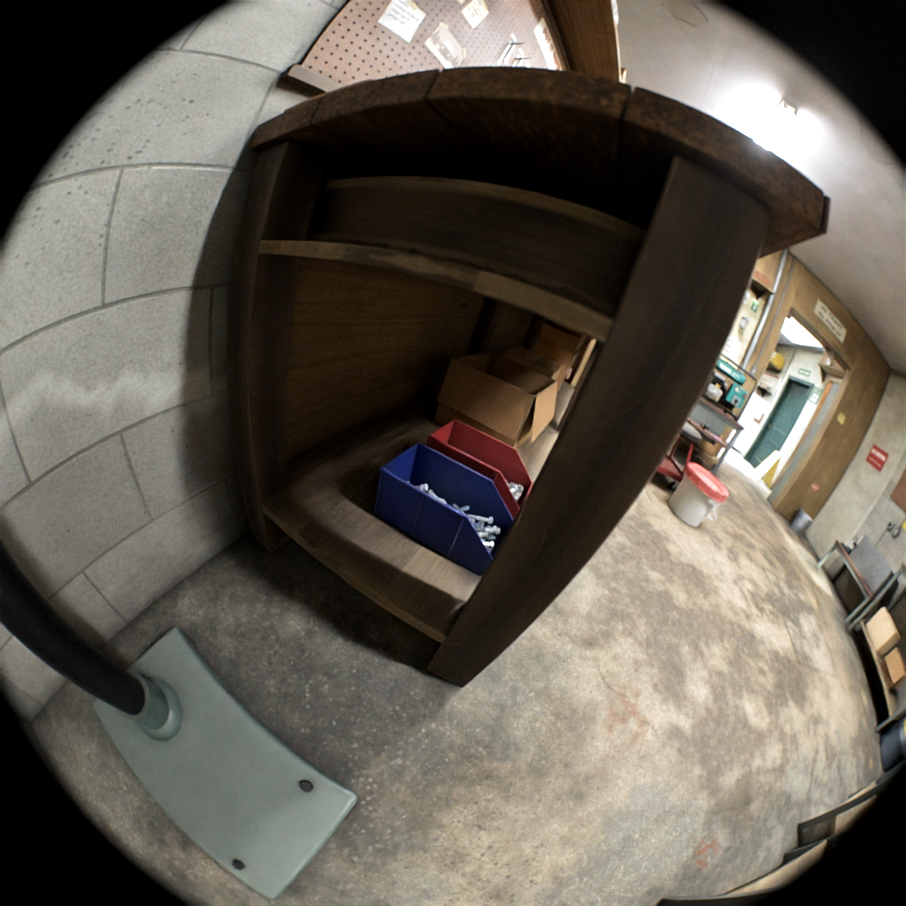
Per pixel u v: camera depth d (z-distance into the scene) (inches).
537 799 13.57
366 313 26.46
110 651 8.75
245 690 14.38
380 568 20.96
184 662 12.12
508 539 12.52
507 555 12.90
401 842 8.88
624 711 21.49
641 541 47.08
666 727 19.81
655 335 7.39
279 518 21.05
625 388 8.41
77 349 5.24
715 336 6.57
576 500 10.59
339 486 26.33
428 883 6.02
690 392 7.58
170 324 10.99
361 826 9.23
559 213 9.61
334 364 26.26
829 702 17.25
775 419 160.41
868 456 59.73
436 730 17.56
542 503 11.19
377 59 7.14
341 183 11.84
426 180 10.62
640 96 3.20
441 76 4.49
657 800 12.53
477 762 15.91
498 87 4.43
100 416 8.26
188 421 15.43
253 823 5.48
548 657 25.75
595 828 10.89
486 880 6.74
